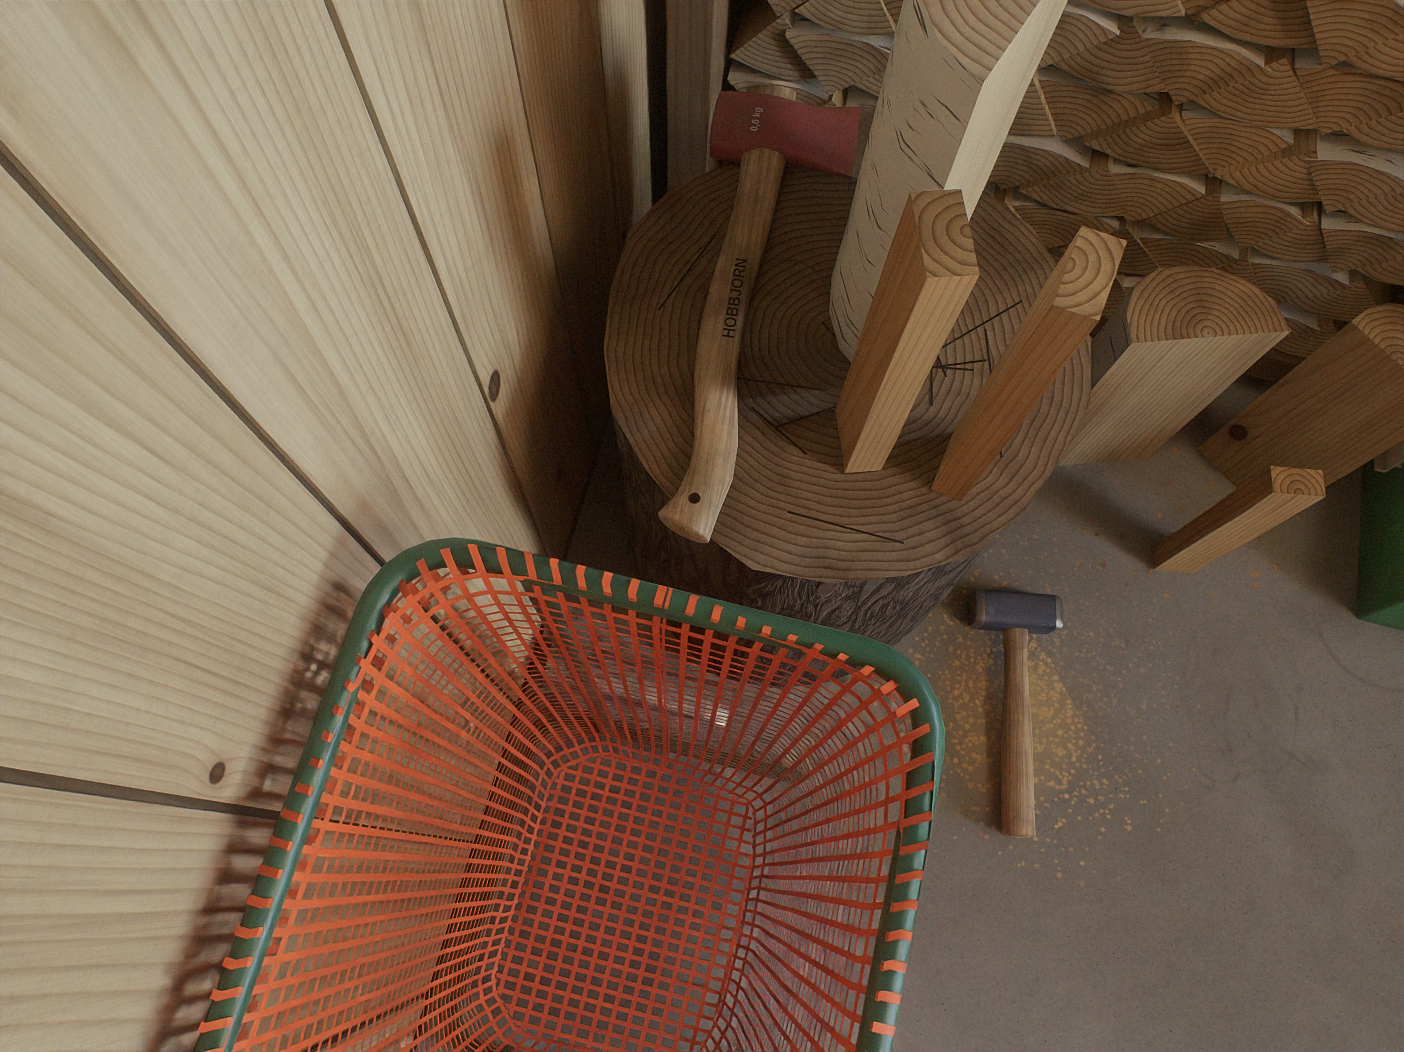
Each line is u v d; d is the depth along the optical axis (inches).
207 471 14.76
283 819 17.94
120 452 12.65
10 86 9.57
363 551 21.51
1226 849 41.41
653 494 29.67
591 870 40.42
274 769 19.65
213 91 12.68
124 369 12.33
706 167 40.83
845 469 28.17
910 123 20.58
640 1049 37.67
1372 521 45.24
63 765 13.00
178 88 12.00
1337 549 45.84
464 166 21.76
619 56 32.53
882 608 30.92
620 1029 38.58
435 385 23.37
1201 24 31.53
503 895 40.01
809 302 30.14
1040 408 29.24
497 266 25.67
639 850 39.97
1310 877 41.14
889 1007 17.25
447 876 29.56
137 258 12.06
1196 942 40.21
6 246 10.02
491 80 22.05
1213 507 40.18
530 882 39.46
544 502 37.96
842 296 28.14
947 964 39.69
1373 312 36.20
